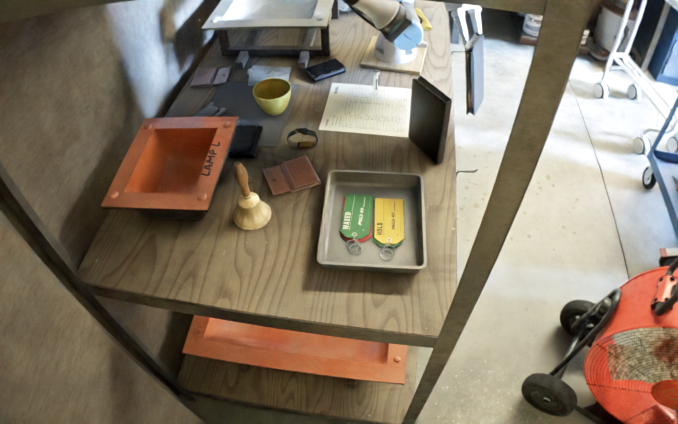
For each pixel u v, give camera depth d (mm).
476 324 1701
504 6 317
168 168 1053
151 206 852
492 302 1758
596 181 2162
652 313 1018
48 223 822
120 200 864
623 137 2384
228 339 1431
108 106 984
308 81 1278
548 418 1448
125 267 891
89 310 987
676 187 1887
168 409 1149
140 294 853
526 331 1671
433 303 829
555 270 1839
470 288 634
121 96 1032
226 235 938
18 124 698
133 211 987
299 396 1400
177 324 1494
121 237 940
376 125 1146
